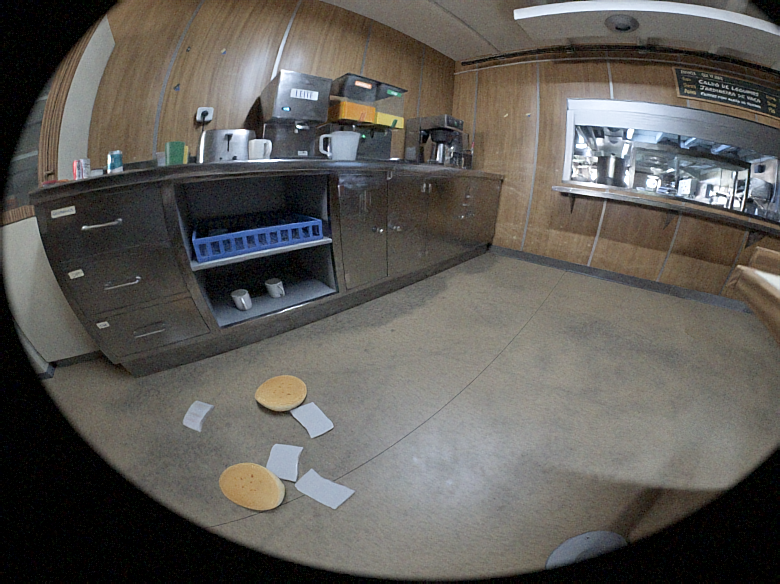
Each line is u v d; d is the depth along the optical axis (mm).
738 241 896
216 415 370
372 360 816
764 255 135
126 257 353
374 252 1160
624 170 1566
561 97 1485
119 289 331
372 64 1315
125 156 483
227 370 588
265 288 988
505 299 1374
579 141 4184
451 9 977
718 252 1021
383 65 1382
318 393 601
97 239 265
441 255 1616
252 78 817
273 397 474
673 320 981
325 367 739
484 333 1036
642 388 557
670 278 1305
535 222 1946
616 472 230
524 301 1348
